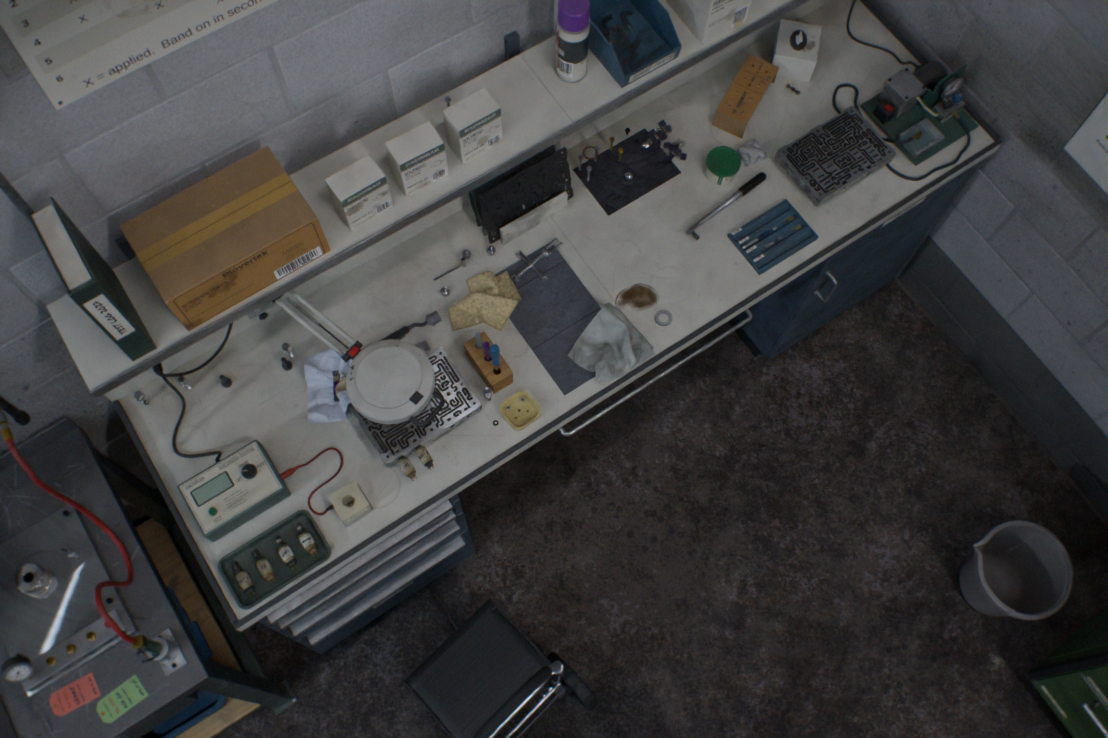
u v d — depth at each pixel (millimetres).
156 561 2957
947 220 3186
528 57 2172
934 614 3164
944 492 3312
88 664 2177
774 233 2587
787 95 2762
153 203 1932
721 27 2179
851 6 2735
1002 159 2830
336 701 3017
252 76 1815
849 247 2719
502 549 3199
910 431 3387
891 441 3372
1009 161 2811
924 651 3121
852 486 3310
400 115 2168
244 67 1785
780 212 2618
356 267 2527
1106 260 2689
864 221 2621
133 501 2737
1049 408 3246
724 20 2162
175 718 2794
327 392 2399
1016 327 3174
